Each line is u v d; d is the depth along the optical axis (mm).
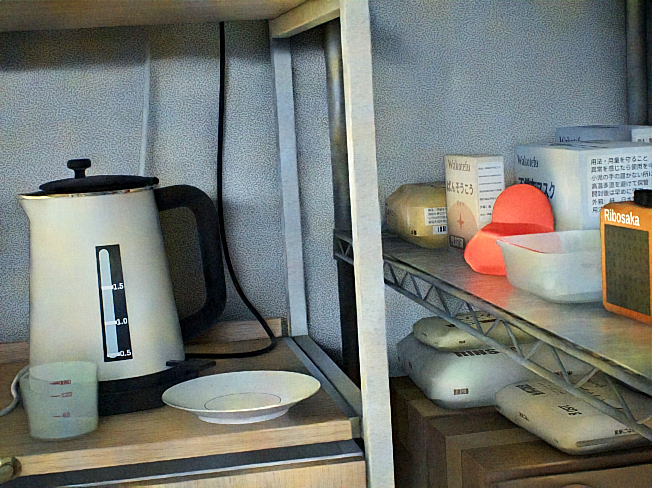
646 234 747
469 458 1115
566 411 1120
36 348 1141
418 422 1291
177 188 1208
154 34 1423
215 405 1097
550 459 1092
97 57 1414
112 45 1416
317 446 1098
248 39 1445
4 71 1396
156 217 1163
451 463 1172
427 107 1497
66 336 1117
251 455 1082
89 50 1411
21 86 1401
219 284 1237
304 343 1414
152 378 1134
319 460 1061
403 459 1376
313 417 1064
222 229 1459
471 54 1500
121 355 1117
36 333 1139
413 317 1524
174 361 1147
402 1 1475
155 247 1152
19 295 1428
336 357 1511
